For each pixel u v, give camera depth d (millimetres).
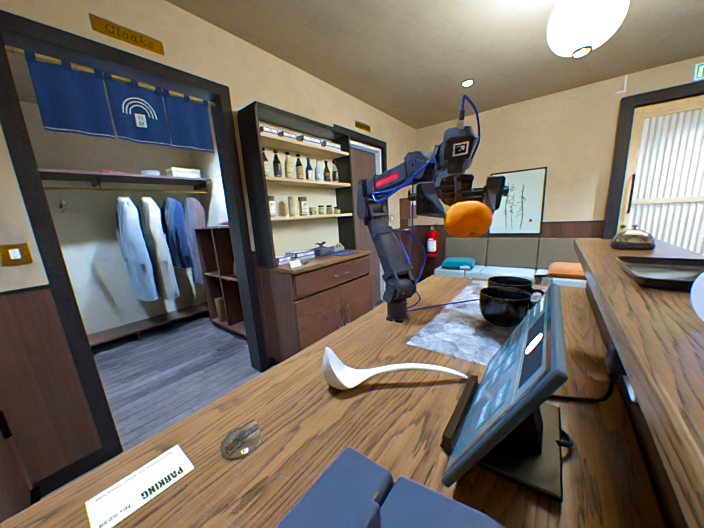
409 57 2079
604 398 392
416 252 4332
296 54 1951
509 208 3397
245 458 347
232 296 2903
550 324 273
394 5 1540
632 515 252
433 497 176
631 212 2695
